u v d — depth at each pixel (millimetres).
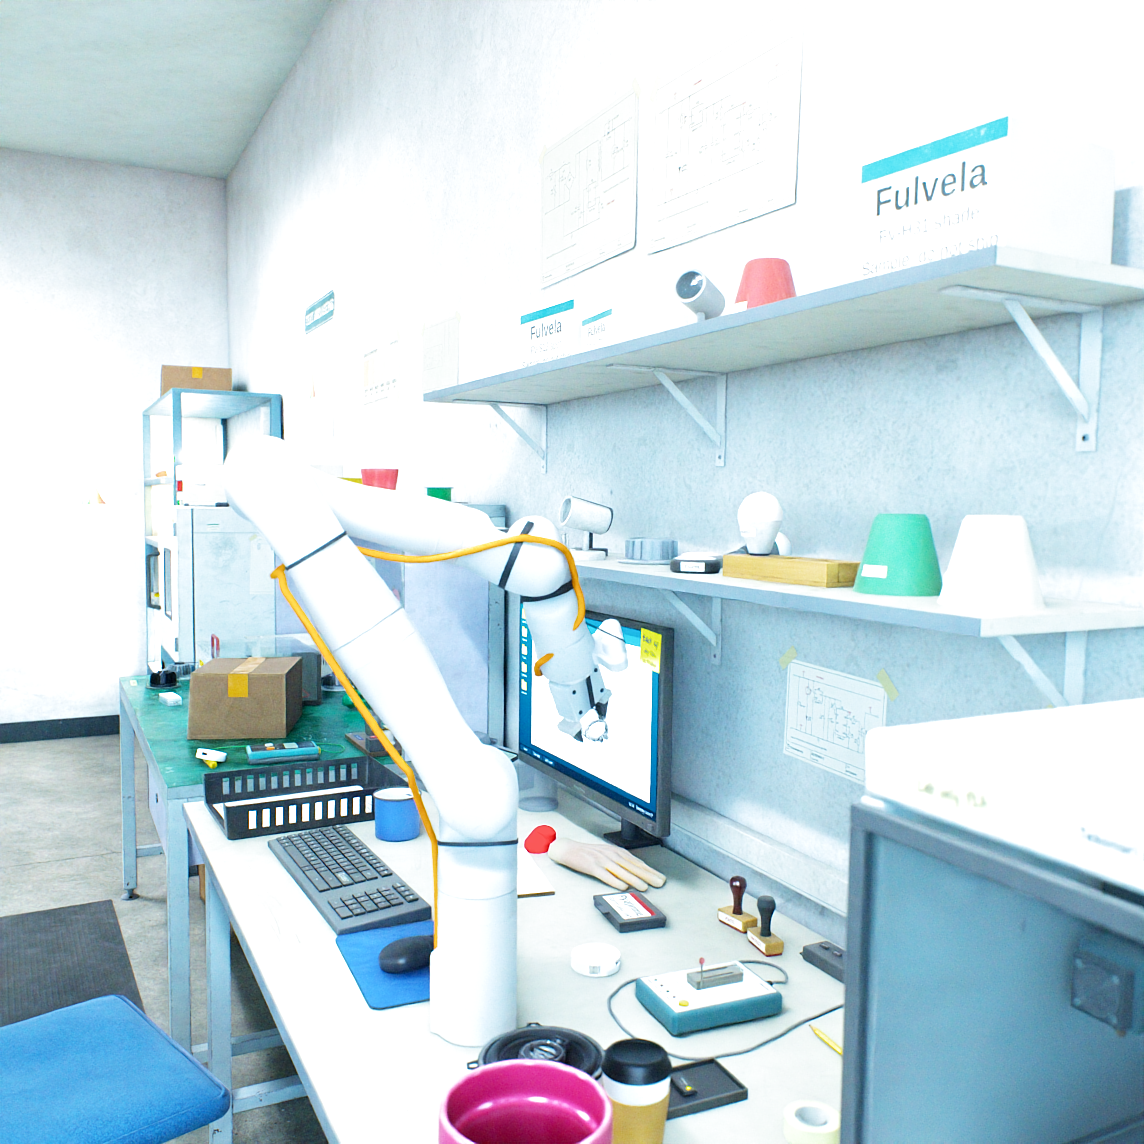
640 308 1818
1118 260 1084
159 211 5894
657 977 1298
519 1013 1264
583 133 2124
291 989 1318
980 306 1108
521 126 2392
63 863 3881
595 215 2085
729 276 1691
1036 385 1177
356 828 1963
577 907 1596
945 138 1016
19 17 4018
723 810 1742
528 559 1191
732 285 1684
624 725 1701
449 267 2828
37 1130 1484
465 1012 1181
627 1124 950
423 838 1911
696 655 1803
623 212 1983
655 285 1893
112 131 5264
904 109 1344
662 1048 981
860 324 1229
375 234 3431
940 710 1315
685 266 1805
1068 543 1145
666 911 1585
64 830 4263
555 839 1902
